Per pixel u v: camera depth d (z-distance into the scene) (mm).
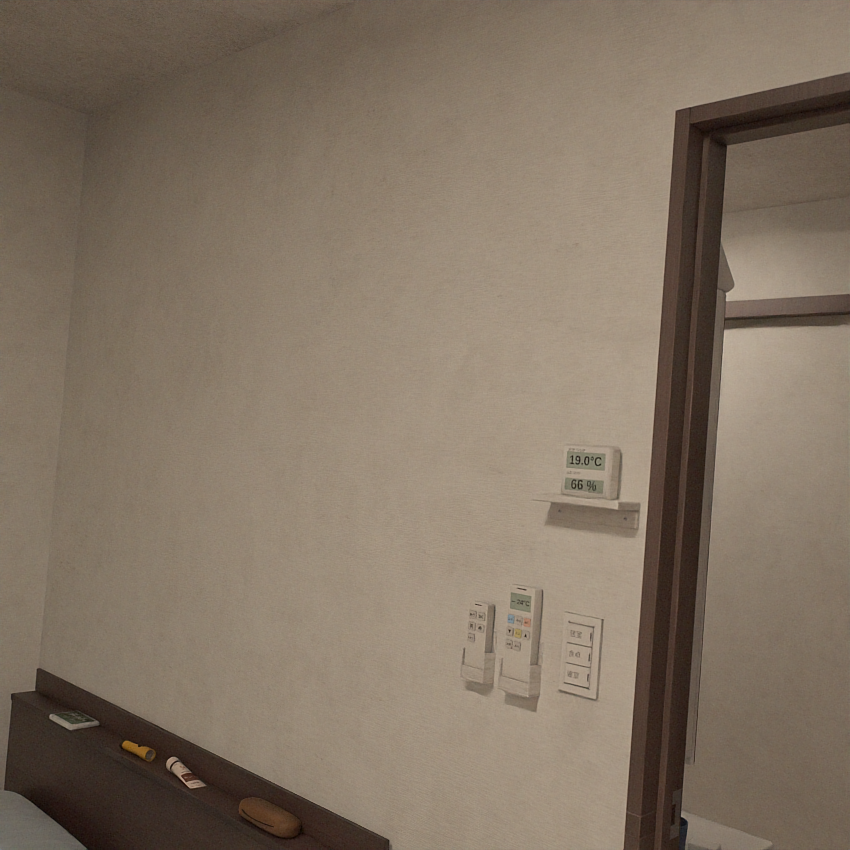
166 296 2431
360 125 1945
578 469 1465
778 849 3045
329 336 1963
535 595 1516
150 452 2428
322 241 2003
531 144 1625
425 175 1801
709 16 1405
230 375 2203
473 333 1685
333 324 1957
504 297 1641
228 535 2160
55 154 2762
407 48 1863
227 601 2144
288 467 2025
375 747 1778
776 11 1332
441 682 1675
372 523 1830
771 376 3180
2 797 2376
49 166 2751
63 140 2777
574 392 1523
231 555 2146
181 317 2373
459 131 1747
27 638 2752
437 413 1731
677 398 1409
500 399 1630
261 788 1968
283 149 2125
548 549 1535
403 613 1753
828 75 1274
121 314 2590
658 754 1405
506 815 1554
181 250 2397
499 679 1547
